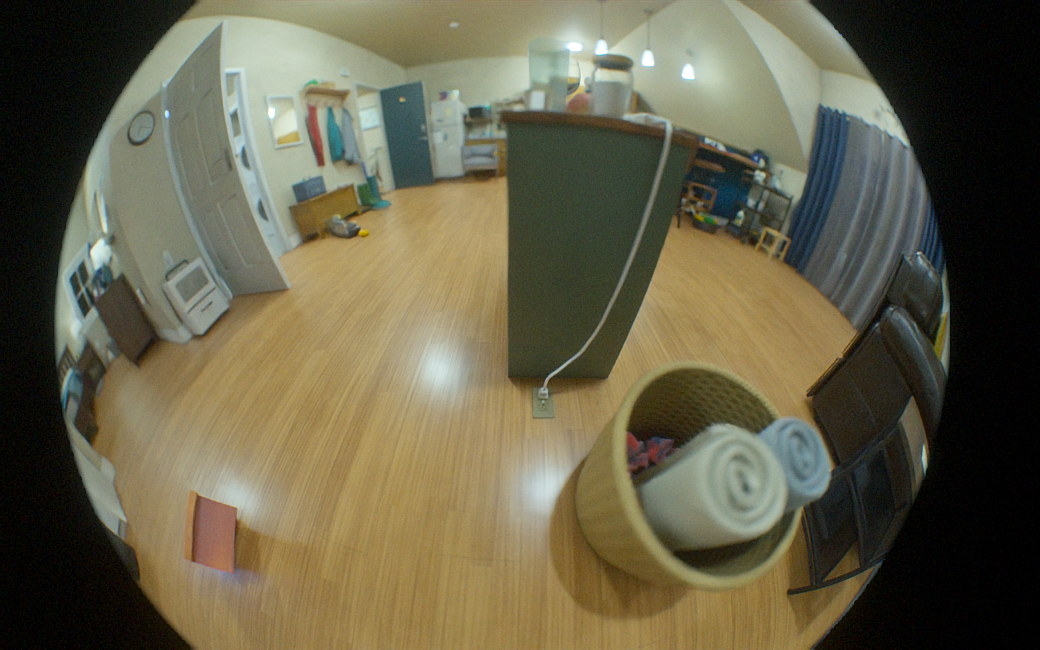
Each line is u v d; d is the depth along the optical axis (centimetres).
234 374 80.3
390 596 33.4
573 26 195.9
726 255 177.4
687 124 291.0
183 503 29.4
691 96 217.3
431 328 104.0
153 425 45.0
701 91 189.6
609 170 38.5
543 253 51.7
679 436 53.6
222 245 109.0
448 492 54.8
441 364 88.5
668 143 31.4
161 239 64.2
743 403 36.8
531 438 66.5
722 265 158.7
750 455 18.8
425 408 74.3
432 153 430.8
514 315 64.3
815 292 137.0
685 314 108.7
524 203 44.4
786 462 16.8
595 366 77.4
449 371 85.9
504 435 67.4
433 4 136.7
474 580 38.4
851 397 33.5
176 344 94.9
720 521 15.0
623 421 33.2
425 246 176.4
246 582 22.6
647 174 37.8
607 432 38.6
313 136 191.2
